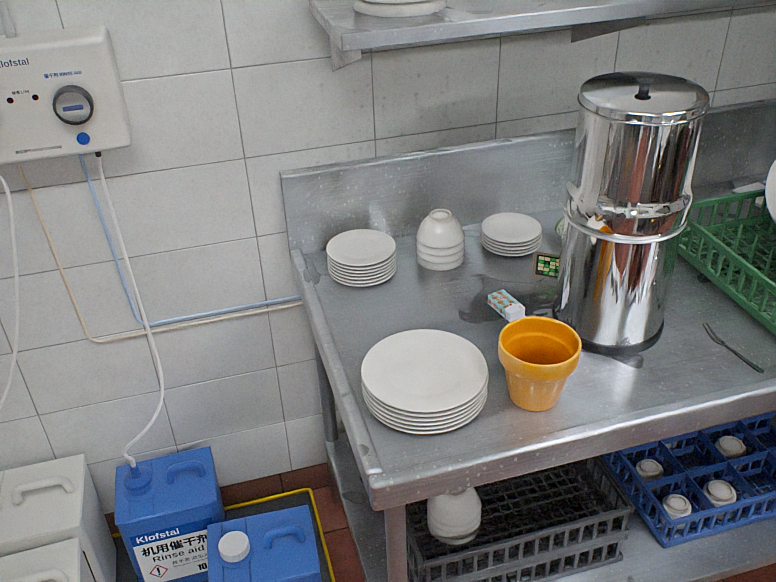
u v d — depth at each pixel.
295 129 1.682
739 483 1.874
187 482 1.924
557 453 1.277
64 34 1.400
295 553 1.738
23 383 1.839
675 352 1.473
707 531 1.811
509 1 1.422
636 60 1.829
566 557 1.793
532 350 1.390
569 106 1.846
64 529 1.745
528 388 1.304
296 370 2.055
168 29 1.496
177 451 2.096
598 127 1.258
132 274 1.675
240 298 1.881
